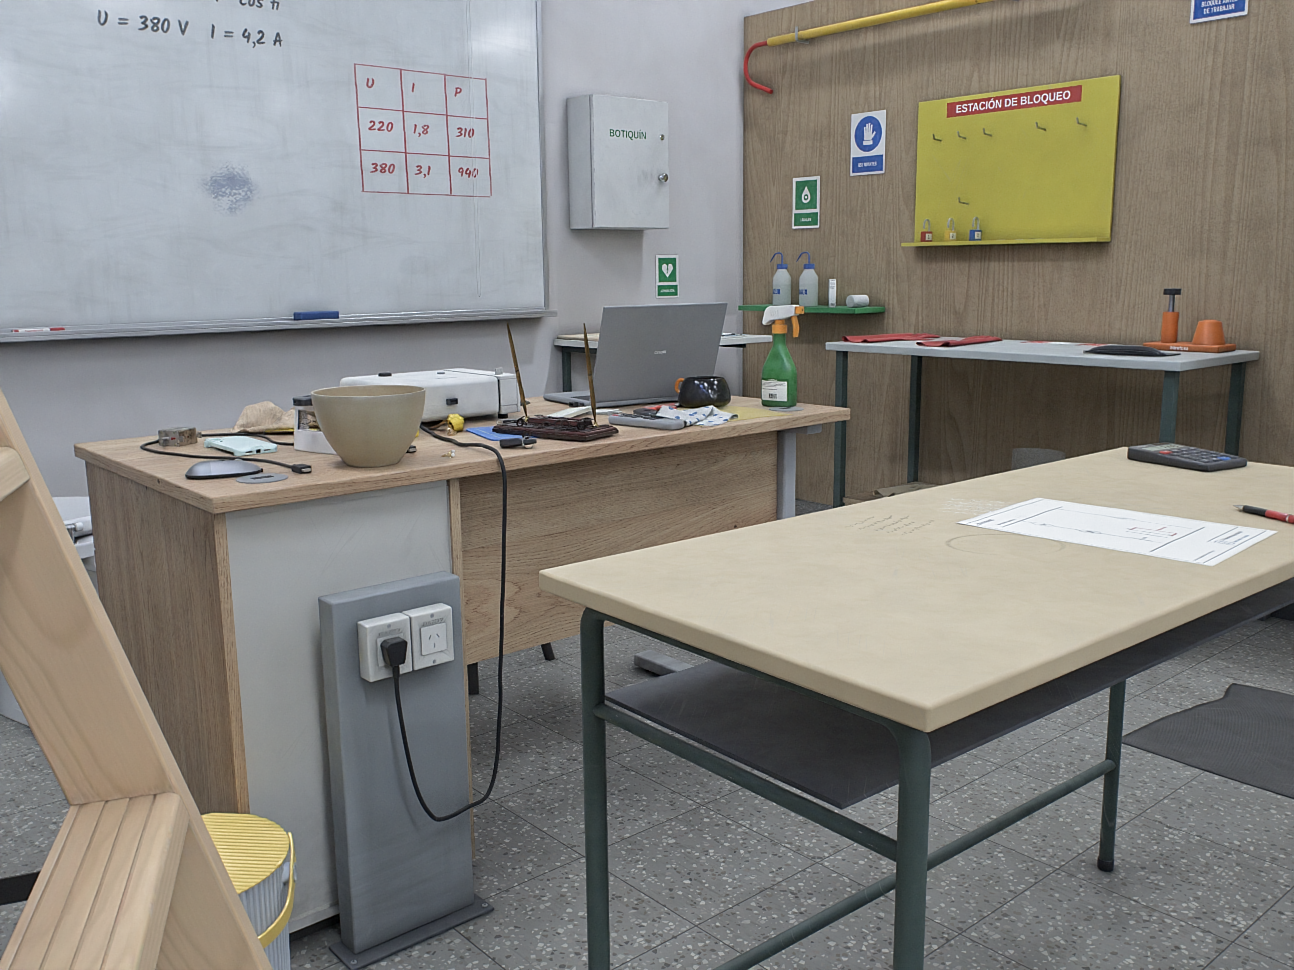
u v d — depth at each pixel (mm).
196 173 3288
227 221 3364
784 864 2053
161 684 1933
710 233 4666
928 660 911
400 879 1822
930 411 4192
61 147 3052
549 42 4037
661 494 2356
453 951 1804
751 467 2523
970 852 2086
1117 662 1316
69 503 2852
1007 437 3964
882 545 1283
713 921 1877
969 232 3888
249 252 3419
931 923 1864
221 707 1717
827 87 4353
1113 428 3668
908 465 4207
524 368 4153
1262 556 1215
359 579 1816
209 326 3289
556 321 4219
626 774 2424
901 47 4081
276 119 3419
